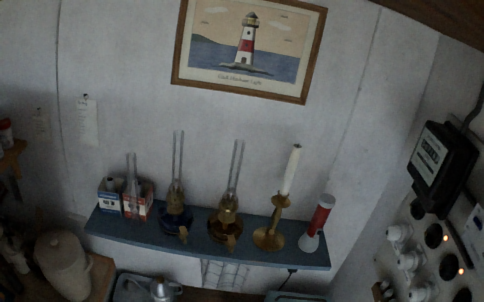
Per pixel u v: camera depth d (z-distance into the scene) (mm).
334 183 855
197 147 800
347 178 846
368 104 724
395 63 661
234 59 664
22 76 671
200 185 866
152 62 677
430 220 574
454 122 531
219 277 995
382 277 722
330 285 1113
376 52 650
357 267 927
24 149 809
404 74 675
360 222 940
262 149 801
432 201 501
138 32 635
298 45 644
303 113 743
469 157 448
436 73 634
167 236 774
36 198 927
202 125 766
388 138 775
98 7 592
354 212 916
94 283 960
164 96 723
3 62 634
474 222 343
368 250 882
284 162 821
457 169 458
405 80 684
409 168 582
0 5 506
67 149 807
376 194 878
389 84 693
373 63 666
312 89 709
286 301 980
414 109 726
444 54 590
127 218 796
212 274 997
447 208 501
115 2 590
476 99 469
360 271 899
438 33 601
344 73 684
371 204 900
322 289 1151
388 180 847
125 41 645
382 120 747
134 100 728
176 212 764
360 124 755
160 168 838
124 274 1084
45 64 660
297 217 927
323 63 673
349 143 785
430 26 557
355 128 761
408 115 736
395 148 791
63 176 863
